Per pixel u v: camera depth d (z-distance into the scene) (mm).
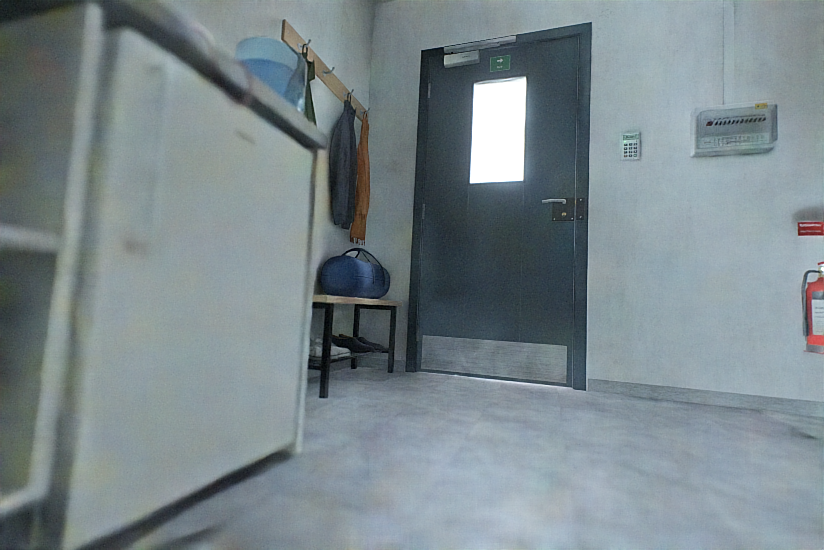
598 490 989
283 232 1037
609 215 2319
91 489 615
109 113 643
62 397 633
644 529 820
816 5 2109
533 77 2532
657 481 1064
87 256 628
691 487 1038
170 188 728
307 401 1713
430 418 1544
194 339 784
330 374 2379
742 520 883
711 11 2256
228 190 858
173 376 742
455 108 2677
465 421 1527
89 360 611
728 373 2075
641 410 1863
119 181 643
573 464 1149
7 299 635
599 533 795
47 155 638
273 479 959
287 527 760
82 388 606
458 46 2662
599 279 2304
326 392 1776
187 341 769
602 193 2342
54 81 649
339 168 2346
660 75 2305
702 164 2198
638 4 2379
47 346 597
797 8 2133
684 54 2277
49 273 611
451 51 2680
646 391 2175
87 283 623
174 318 741
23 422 597
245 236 908
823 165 2035
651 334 2197
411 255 2664
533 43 2554
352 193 2434
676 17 2308
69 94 635
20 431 597
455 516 829
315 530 755
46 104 650
